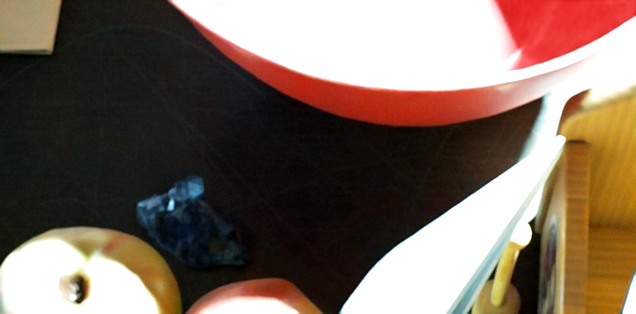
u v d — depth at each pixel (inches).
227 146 27.92
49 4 29.29
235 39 22.05
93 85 28.59
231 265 26.89
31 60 28.89
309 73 21.79
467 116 24.25
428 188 27.41
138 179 27.69
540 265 26.44
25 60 28.89
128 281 23.79
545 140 27.74
